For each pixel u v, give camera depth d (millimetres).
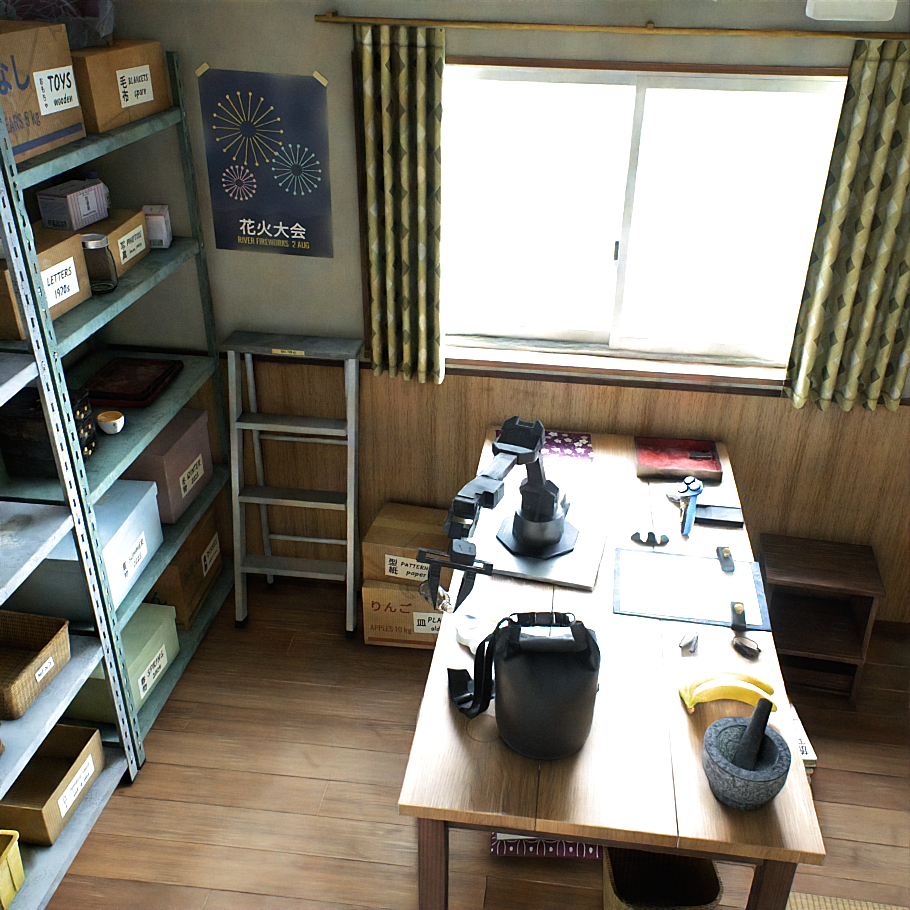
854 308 2672
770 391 2843
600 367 2849
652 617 2161
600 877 2380
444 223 2652
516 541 2378
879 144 2410
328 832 2478
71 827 2365
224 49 2546
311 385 3017
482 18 2434
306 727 2795
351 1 2451
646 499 2616
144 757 2665
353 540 3023
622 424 2956
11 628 2319
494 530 2435
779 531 3083
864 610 2870
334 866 2390
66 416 2107
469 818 1687
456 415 3009
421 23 2403
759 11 2355
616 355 2922
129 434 2509
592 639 1728
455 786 1726
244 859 2404
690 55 2420
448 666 2004
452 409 3000
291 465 3178
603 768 1771
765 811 1697
